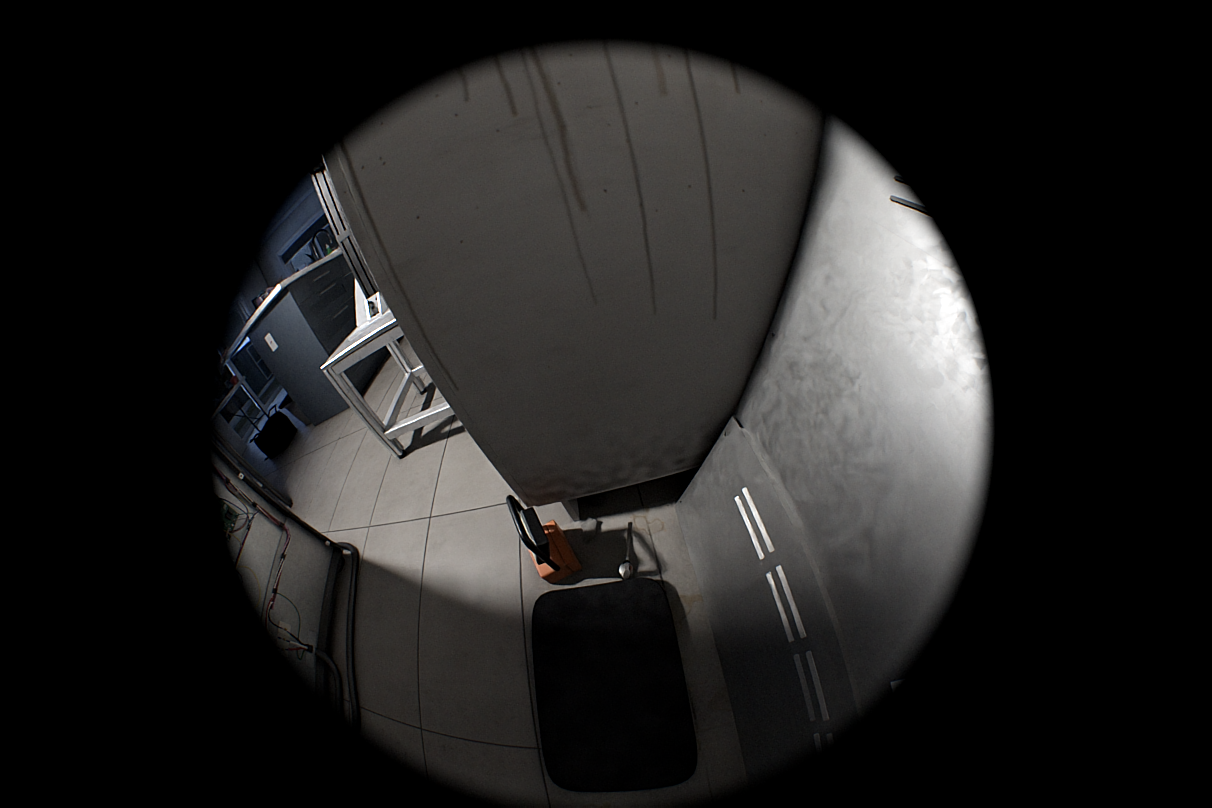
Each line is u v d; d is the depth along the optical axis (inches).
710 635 17.47
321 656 15.42
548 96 5.67
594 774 10.40
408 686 16.42
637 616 18.74
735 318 13.95
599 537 25.10
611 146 7.58
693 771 9.51
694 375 16.42
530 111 6.05
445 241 9.23
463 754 12.02
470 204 8.40
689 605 19.46
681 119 6.71
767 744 8.69
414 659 18.50
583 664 16.82
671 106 6.27
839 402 9.94
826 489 10.76
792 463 13.16
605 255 11.01
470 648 19.38
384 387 57.20
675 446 20.83
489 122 6.06
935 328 4.83
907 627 4.96
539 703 14.95
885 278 6.41
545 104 5.92
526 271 10.98
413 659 18.49
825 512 10.71
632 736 12.40
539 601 20.84
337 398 53.75
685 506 23.60
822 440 11.08
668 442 20.38
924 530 5.45
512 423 16.94
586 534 25.12
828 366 10.37
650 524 24.92
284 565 17.59
